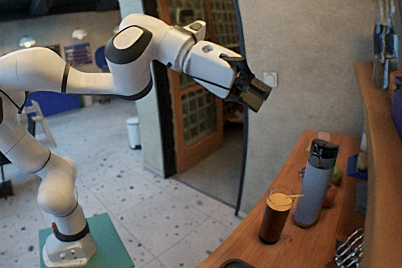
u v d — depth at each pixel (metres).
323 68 0.694
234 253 0.364
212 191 1.718
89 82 0.542
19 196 2.217
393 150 0.089
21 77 0.481
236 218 1.294
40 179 2.576
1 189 2.363
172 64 0.424
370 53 0.443
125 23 0.487
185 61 0.399
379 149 0.105
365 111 0.195
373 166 0.097
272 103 1.010
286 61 0.887
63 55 6.302
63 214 0.584
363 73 0.335
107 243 0.704
